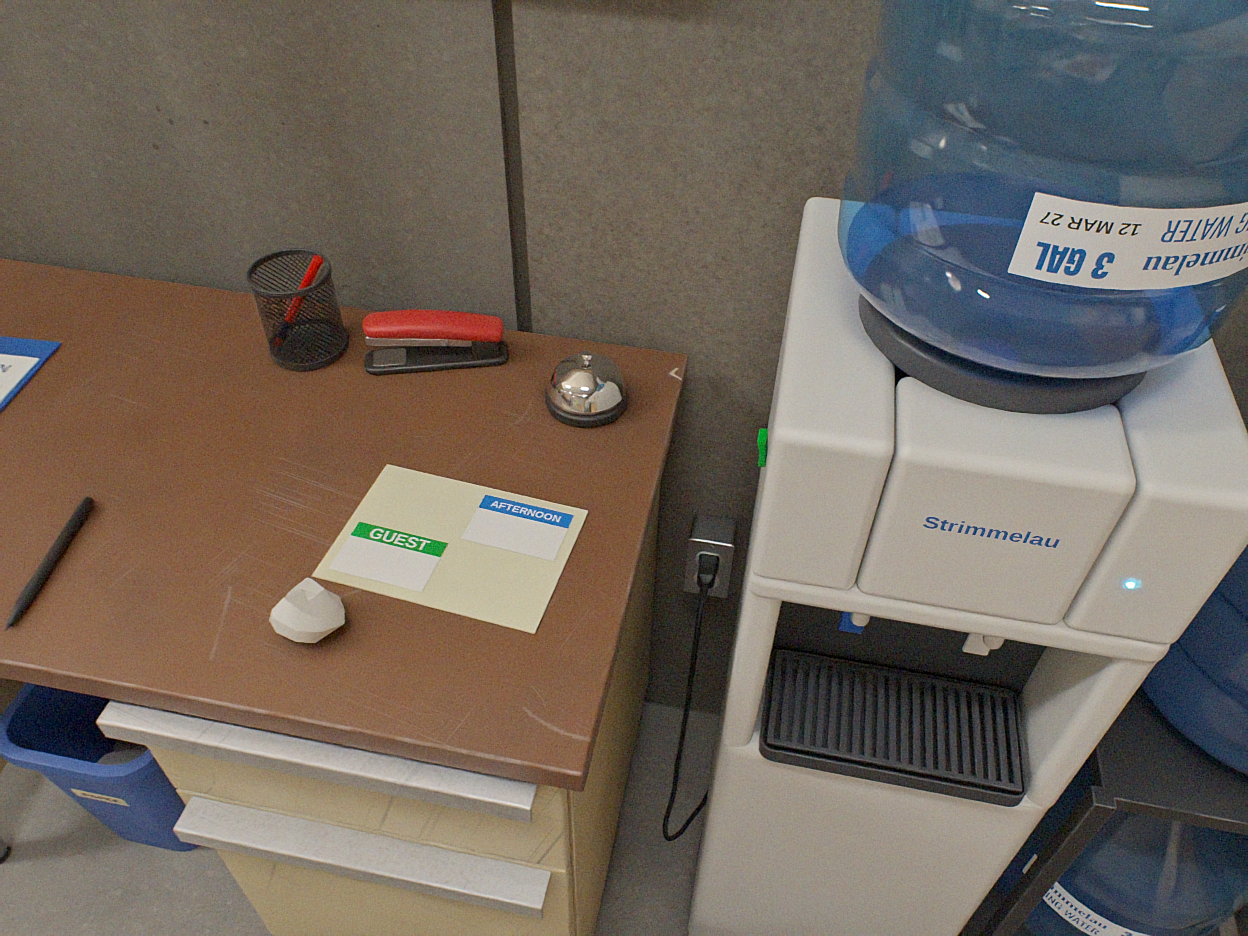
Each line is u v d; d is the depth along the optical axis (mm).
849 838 992
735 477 1183
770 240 946
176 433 937
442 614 790
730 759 934
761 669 824
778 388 687
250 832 899
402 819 862
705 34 822
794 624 937
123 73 962
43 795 1451
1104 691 752
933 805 913
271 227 1058
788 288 980
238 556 830
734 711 877
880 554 688
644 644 1292
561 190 954
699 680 1509
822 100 841
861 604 730
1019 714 911
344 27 882
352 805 862
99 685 747
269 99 949
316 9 876
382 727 717
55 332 1046
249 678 745
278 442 930
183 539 842
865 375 670
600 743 952
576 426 954
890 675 935
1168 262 529
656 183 928
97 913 1332
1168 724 934
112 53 949
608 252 993
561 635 777
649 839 1417
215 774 875
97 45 946
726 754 932
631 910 1345
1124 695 749
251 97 952
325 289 1022
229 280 1124
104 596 798
